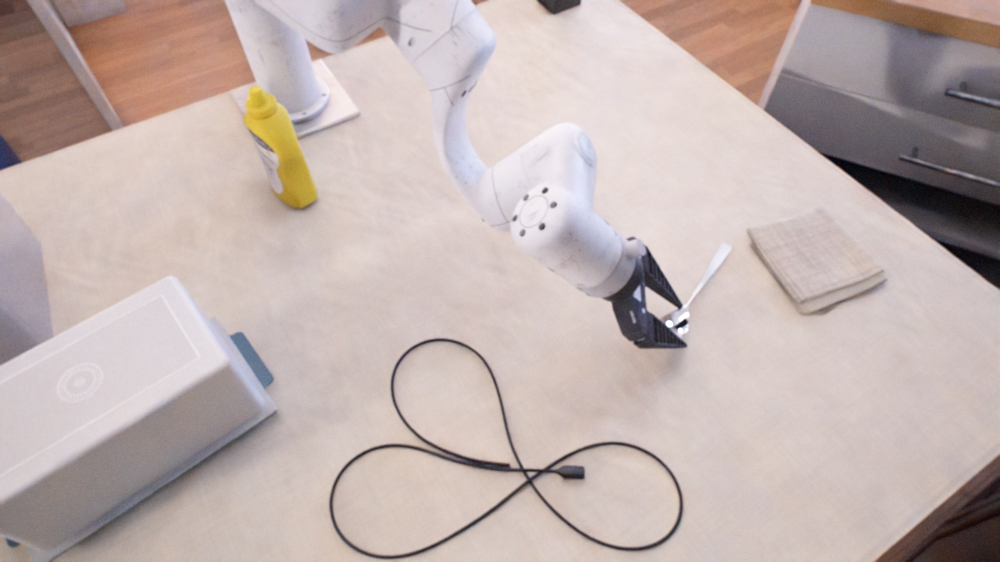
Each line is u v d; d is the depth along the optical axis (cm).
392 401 77.0
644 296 72.0
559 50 118.0
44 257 89.9
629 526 68.5
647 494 70.5
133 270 88.5
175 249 90.7
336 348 81.3
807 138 134.0
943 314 84.2
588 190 62.7
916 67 113.8
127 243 91.3
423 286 86.9
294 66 98.6
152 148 102.8
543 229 59.0
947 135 120.4
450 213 94.6
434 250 90.5
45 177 99.0
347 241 91.5
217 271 88.4
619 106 108.7
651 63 115.7
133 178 98.9
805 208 95.1
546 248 59.7
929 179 128.7
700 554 66.8
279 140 84.4
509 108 108.5
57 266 88.9
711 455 73.1
